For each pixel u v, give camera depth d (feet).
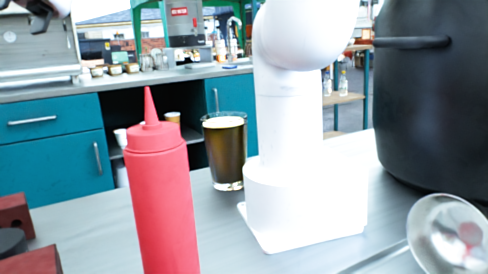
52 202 5.708
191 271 1.082
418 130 1.586
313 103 1.347
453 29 1.387
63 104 5.492
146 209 0.989
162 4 20.613
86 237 1.553
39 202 5.621
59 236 1.577
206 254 1.370
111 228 1.614
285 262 1.289
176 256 1.036
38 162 5.499
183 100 7.759
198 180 2.088
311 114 1.351
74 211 1.806
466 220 1.147
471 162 1.470
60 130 5.547
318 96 1.366
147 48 51.647
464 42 1.373
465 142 1.456
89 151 5.806
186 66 7.570
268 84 1.331
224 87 6.664
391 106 1.709
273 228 1.399
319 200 1.358
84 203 1.890
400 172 1.756
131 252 1.418
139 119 8.595
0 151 5.240
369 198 1.724
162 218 0.995
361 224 1.484
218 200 1.815
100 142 5.855
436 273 1.134
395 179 1.915
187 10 7.503
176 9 7.480
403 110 1.638
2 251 1.179
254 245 1.406
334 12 0.946
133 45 50.691
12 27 6.086
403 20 1.554
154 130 0.980
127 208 1.798
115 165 7.418
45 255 1.134
